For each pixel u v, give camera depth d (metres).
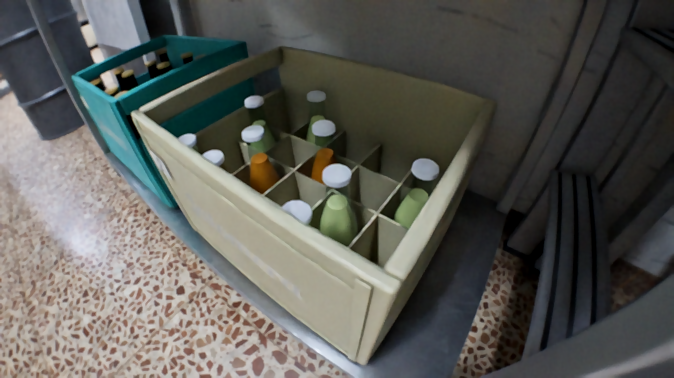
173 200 0.531
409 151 0.447
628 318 0.064
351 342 0.264
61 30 0.827
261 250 0.261
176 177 0.331
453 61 0.460
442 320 0.379
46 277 0.498
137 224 0.639
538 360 0.109
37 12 0.402
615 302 0.442
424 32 0.458
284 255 0.224
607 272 0.259
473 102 0.332
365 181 0.449
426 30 0.453
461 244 0.478
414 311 0.393
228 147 0.488
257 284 0.391
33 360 0.351
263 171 0.407
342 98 0.468
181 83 0.450
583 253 0.269
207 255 0.468
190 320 0.468
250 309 0.492
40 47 0.767
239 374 0.402
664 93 0.223
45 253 0.549
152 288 0.512
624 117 0.288
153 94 0.412
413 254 0.167
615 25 0.266
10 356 0.341
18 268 0.504
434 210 0.193
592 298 0.222
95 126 0.649
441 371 0.324
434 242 0.273
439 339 0.358
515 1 0.338
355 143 0.514
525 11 0.338
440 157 0.416
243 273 0.408
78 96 0.576
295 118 0.579
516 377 0.120
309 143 0.482
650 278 0.403
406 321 0.382
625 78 0.263
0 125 1.227
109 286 0.504
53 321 0.422
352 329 0.230
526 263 0.543
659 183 0.278
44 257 0.540
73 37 0.902
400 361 0.339
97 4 0.871
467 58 0.442
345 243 0.367
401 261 0.164
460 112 0.352
